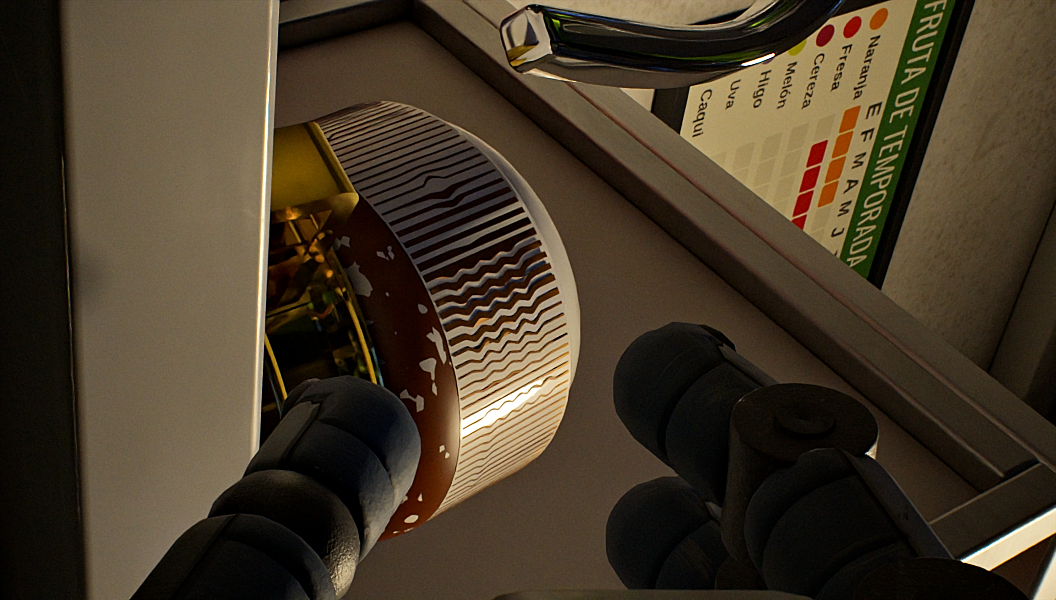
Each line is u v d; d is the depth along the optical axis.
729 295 0.797
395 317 0.463
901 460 0.724
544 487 0.685
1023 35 1.538
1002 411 0.733
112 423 0.226
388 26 0.944
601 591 0.082
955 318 1.788
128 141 0.201
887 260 1.582
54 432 0.226
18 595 0.266
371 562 0.643
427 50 0.930
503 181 0.497
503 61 0.901
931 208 1.620
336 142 0.493
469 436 0.484
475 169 0.495
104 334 0.216
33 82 0.193
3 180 0.211
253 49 0.204
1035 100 1.621
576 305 0.516
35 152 0.199
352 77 0.900
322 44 0.921
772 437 0.189
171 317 0.222
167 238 0.213
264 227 0.223
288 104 0.873
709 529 0.212
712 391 0.198
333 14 0.920
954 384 0.743
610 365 0.748
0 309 0.228
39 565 0.251
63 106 0.193
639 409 0.205
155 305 0.219
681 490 0.220
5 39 0.196
